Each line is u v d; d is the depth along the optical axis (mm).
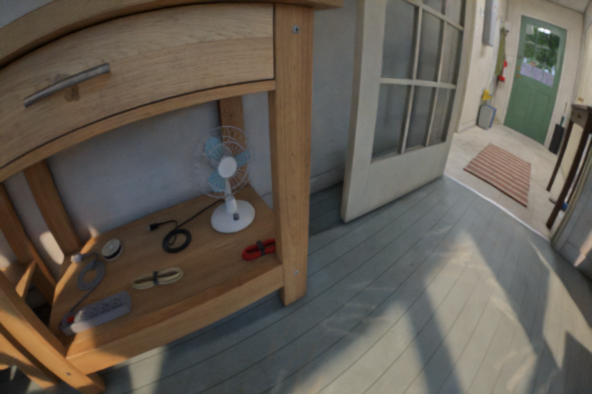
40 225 492
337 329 672
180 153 783
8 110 134
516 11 2285
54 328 346
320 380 543
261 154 1002
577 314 489
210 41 301
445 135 1293
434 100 1064
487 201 1246
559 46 1837
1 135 134
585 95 1265
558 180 1601
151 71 268
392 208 1186
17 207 406
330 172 1302
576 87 1715
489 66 2541
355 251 946
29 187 430
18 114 149
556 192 1380
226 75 342
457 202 1235
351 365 575
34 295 505
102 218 667
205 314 533
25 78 140
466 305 691
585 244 638
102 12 165
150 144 698
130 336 411
